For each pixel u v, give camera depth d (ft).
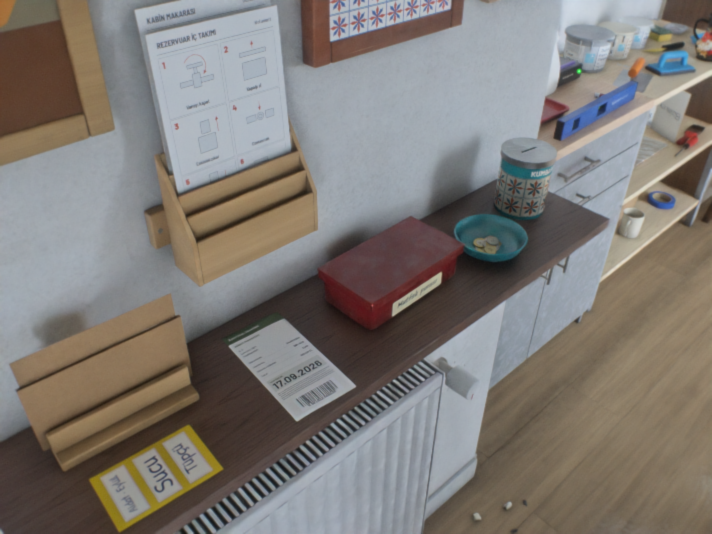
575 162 5.459
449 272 2.999
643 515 5.665
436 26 2.734
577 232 3.373
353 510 3.599
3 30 1.625
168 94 2.017
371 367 2.582
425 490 4.229
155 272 2.407
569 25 7.344
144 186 2.206
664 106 8.220
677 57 6.924
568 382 6.942
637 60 6.715
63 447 2.186
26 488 2.115
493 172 3.770
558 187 5.451
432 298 2.930
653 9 8.633
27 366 2.005
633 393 6.820
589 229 3.397
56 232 2.057
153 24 1.929
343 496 3.460
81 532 1.994
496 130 3.585
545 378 6.986
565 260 6.074
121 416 2.292
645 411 6.623
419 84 2.954
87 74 1.816
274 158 2.411
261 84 2.240
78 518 2.032
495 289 2.986
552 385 6.905
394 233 3.022
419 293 2.881
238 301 2.788
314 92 2.541
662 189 9.378
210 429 2.325
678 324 7.704
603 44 6.709
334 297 2.823
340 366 2.584
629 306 7.965
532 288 6.065
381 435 3.405
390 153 3.039
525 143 3.419
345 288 2.708
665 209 8.933
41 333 2.187
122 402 2.264
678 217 8.804
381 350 2.659
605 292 8.181
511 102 3.559
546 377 6.998
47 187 1.969
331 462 3.163
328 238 3.012
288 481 3.030
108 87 1.957
